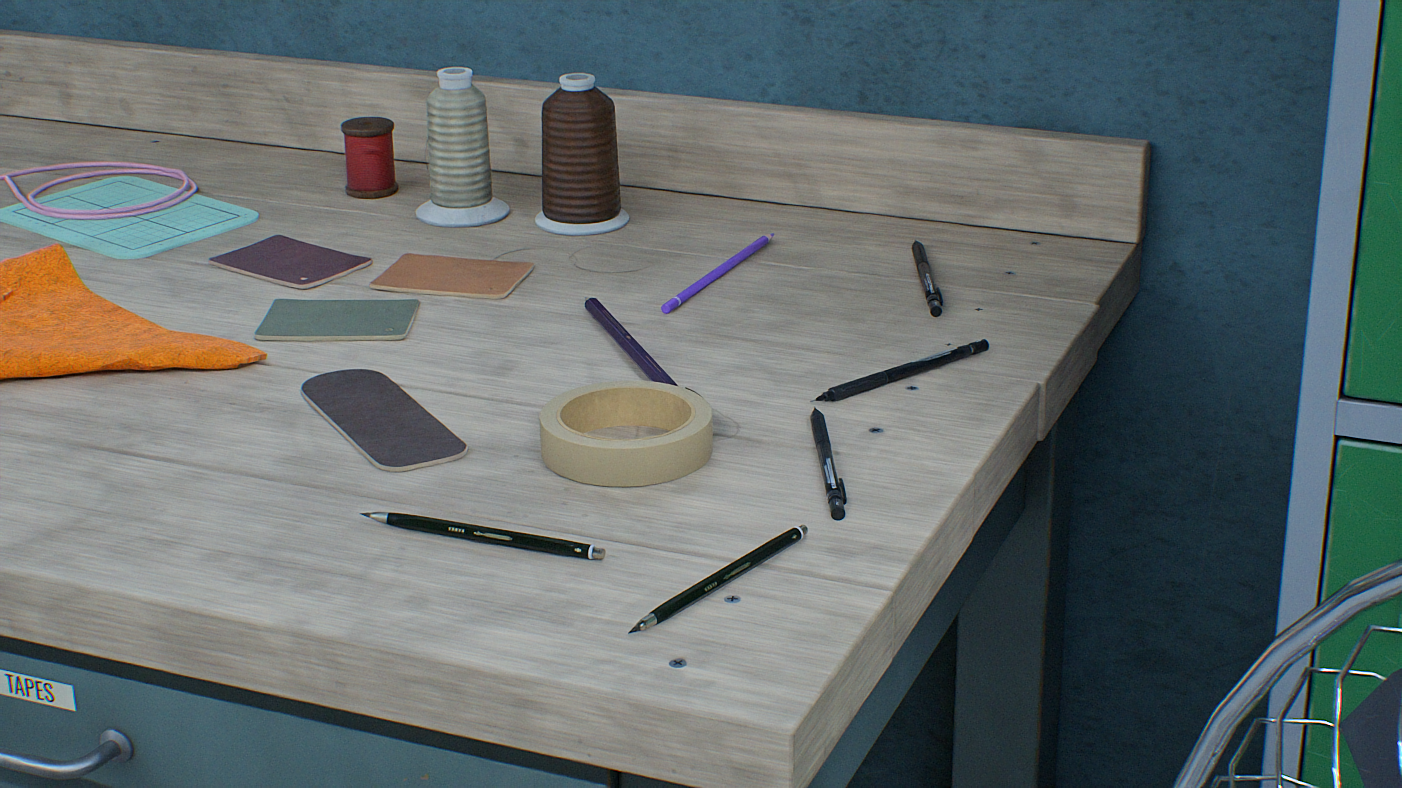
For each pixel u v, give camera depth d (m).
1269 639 1.711
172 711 1.188
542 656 1.061
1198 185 1.603
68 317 1.472
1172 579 1.725
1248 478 1.670
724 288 1.539
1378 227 1.108
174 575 1.145
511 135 1.783
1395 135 1.089
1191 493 1.692
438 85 1.792
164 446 1.297
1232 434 1.662
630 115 1.734
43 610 1.152
